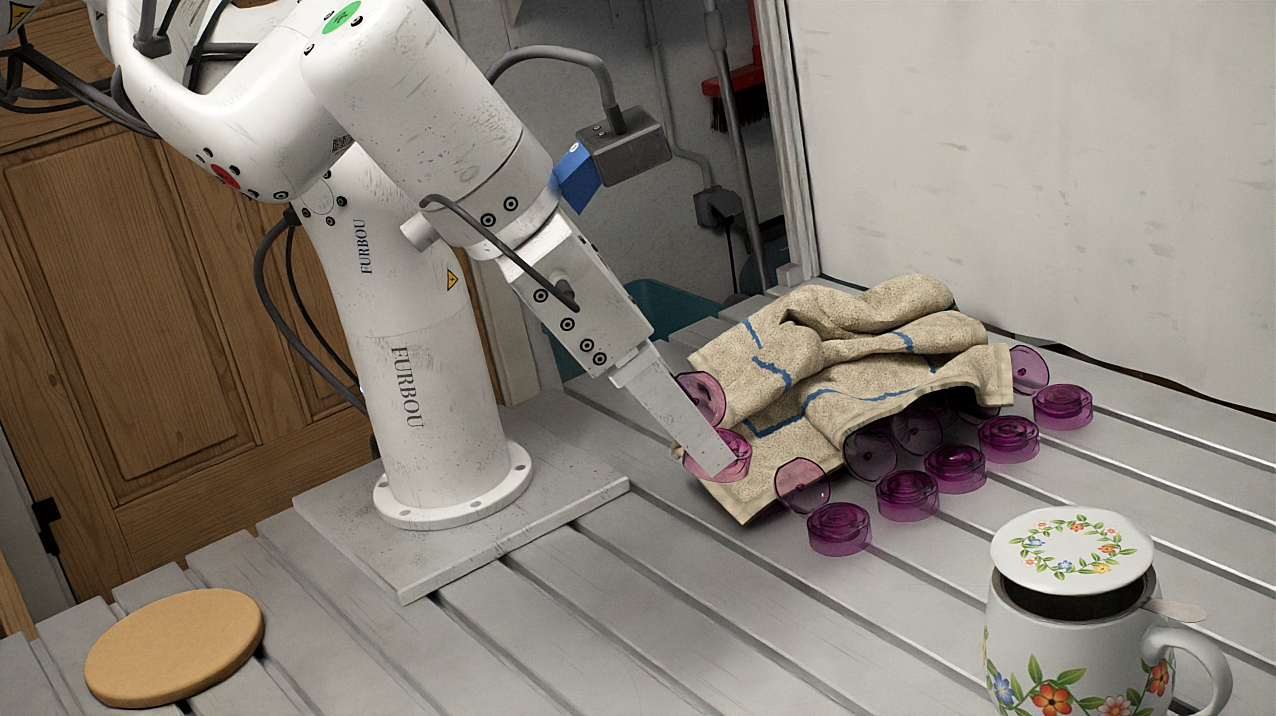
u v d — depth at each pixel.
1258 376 1.014
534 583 1.014
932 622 0.873
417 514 1.060
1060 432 1.047
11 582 1.756
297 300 1.110
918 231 1.262
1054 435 1.045
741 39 2.808
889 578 0.922
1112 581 0.696
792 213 1.358
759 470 1.023
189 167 2.266
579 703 0.864
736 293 2.907
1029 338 2.619
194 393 2.377
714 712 0.843
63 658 1.014
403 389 1.019
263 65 0.768
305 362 2.486
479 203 0.755
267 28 0.993
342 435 2.550
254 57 0.775
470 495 1.063
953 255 1.237
